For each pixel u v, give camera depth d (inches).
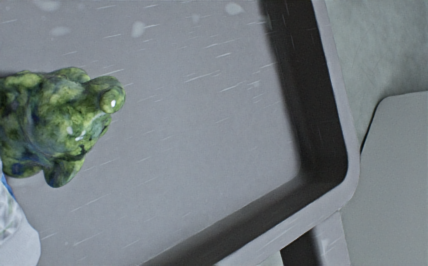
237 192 12.28
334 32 75.70
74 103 7.57
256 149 12.75
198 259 10.70
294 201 12.60
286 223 11.56
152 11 11.07
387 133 76.19
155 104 10.98
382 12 84.55
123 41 10.58
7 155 8.23
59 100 7.53
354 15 79.29
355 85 78.13
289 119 13.57
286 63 13.53
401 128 75.15
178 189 11.22
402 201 67.77
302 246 12.62
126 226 10.36
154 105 10.97
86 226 9.81
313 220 12.15
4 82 7.67
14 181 8.99
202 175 11.65
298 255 12.77
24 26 9.27
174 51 11.38
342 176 13.16
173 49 11.36
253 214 12.34
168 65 11.25
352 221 70.69
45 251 9.26
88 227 9.84
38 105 7.55
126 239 10.34
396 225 66.16
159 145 10.98
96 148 10.06
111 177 10.22
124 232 10.32
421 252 61.75
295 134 13.68
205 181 11.70
